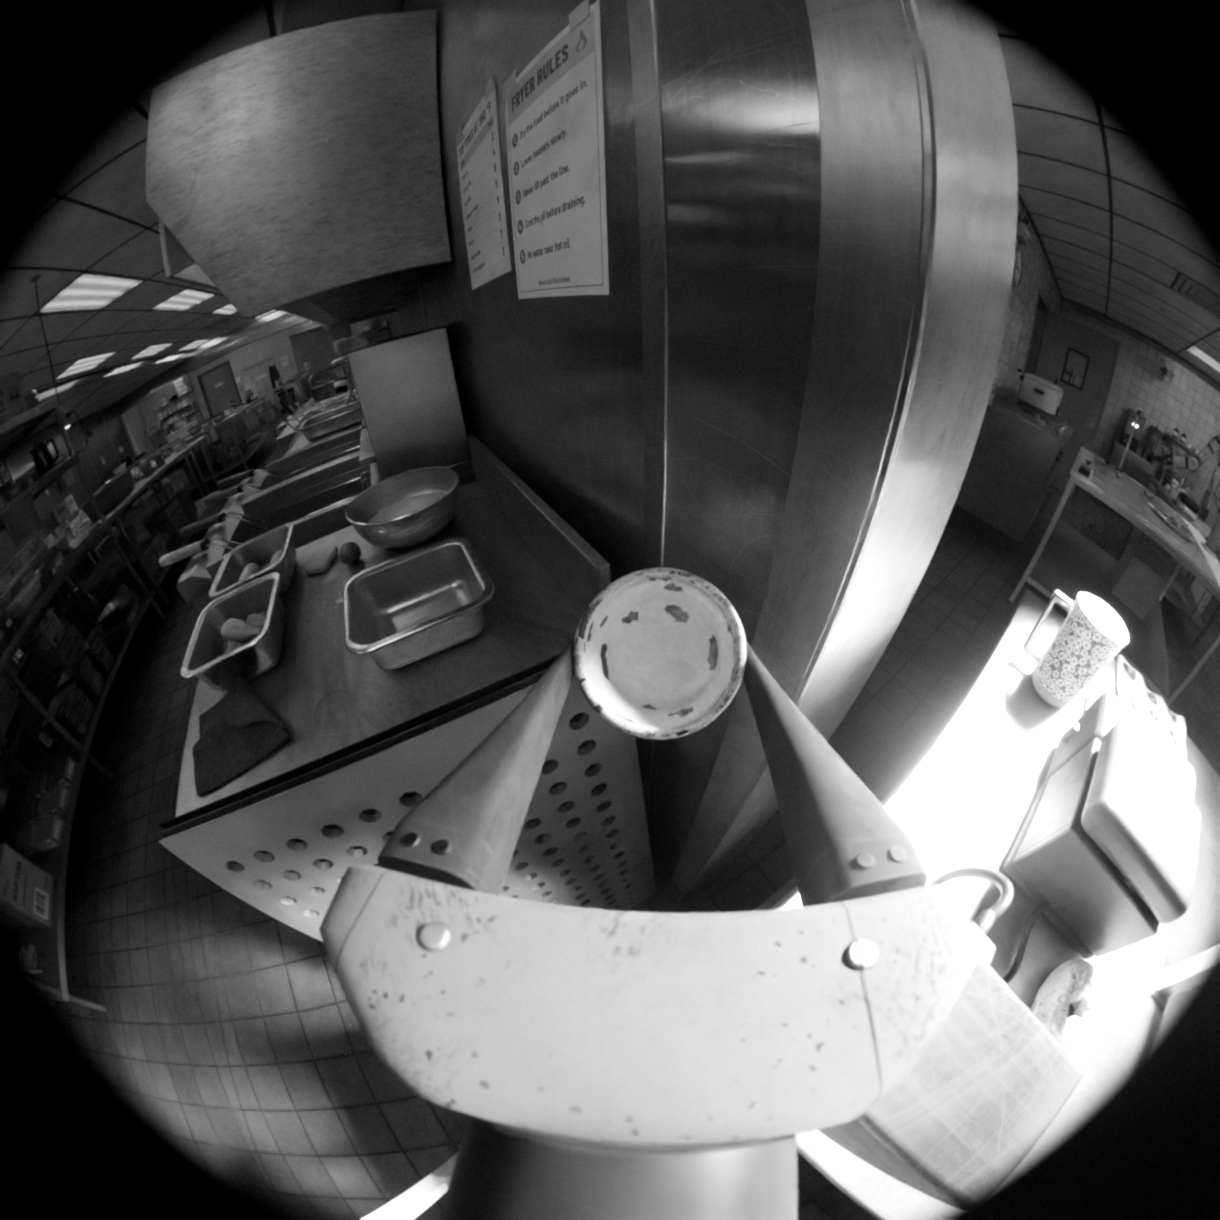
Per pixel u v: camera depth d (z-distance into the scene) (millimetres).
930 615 1666
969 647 1490
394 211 442
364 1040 560
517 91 196
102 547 3609
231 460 4264
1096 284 1391
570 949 55
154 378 4888
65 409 779
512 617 490
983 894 191
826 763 105
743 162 123
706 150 132
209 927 670
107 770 937
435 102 320
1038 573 1529
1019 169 671
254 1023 483
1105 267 985
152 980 405
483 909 62
